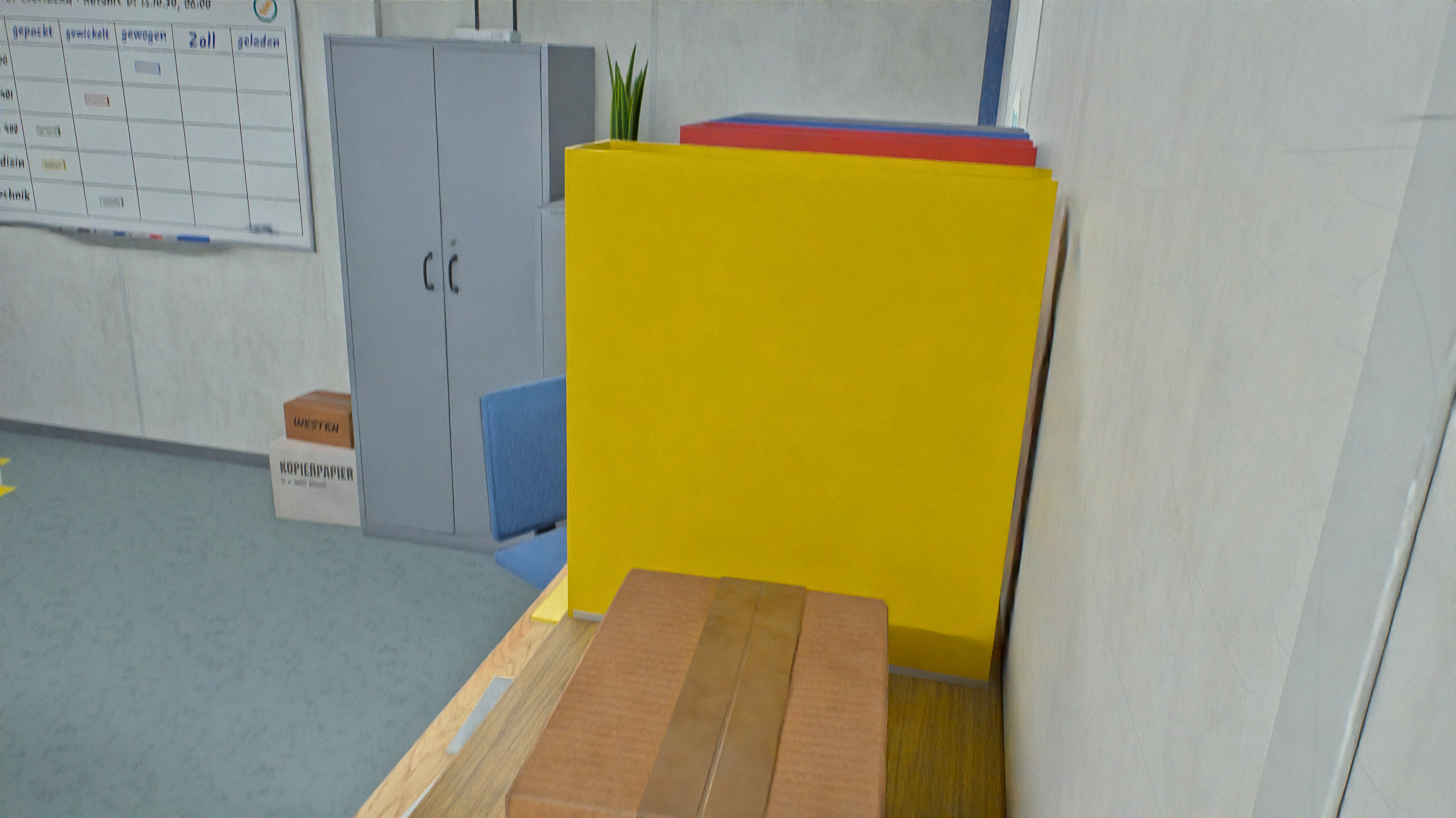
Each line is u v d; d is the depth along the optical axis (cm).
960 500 62.8
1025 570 60.5
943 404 61.3
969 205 57.5
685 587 56.6
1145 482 28.6
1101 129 48.2
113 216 432.0
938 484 62.8
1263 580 17.6
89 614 335.1
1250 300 20.3
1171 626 23.7
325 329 426.4
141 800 255.2
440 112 337.1
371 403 376.5
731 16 352.4
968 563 63.9
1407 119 13.9
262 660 314.5
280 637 327.0
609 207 62.8
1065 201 62.1
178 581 357.6
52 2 408.6
